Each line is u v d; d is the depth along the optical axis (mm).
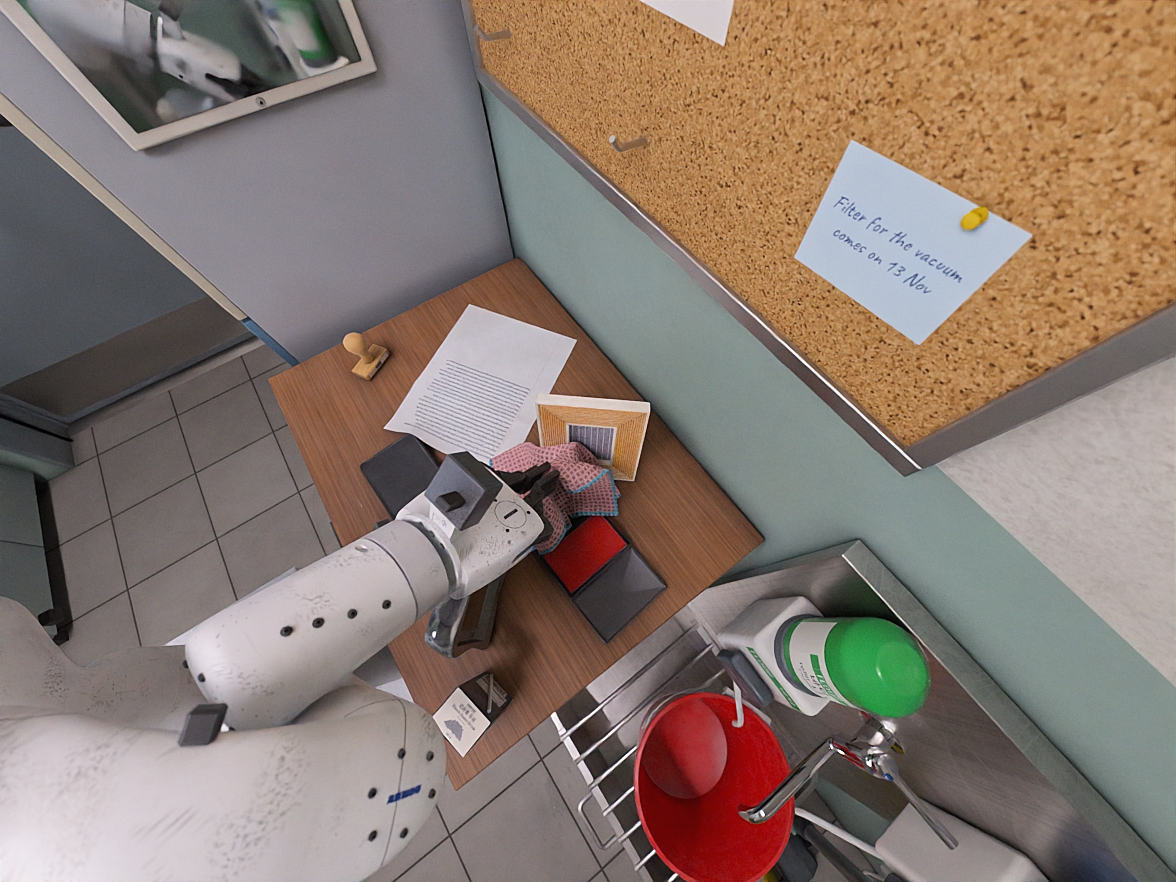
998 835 424
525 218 672
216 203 479
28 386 1389
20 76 335
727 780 836
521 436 629
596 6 307
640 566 549
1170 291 154
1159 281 155
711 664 1143
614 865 1058
